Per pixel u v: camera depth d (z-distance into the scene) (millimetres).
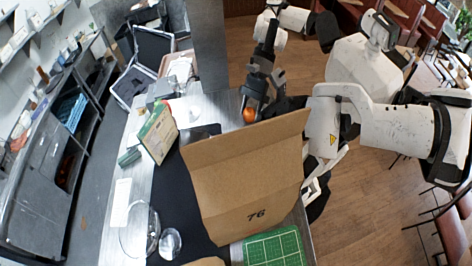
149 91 921
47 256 963
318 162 816
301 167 277
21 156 849
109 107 2398
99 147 1993
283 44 534
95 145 2017
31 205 886
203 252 413
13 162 842
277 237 420
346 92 255
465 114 108
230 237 352
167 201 489
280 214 351
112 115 2290
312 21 589
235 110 658
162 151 548
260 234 428
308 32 628
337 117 283
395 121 192
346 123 304
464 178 125
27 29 1094
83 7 2143
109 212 686
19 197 782
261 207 285
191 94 1047
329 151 287
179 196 496
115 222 659
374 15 342
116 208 694
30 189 918
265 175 265
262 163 259
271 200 284
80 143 1866
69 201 1417
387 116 204
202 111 668
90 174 1779
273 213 319
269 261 391
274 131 232
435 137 142
